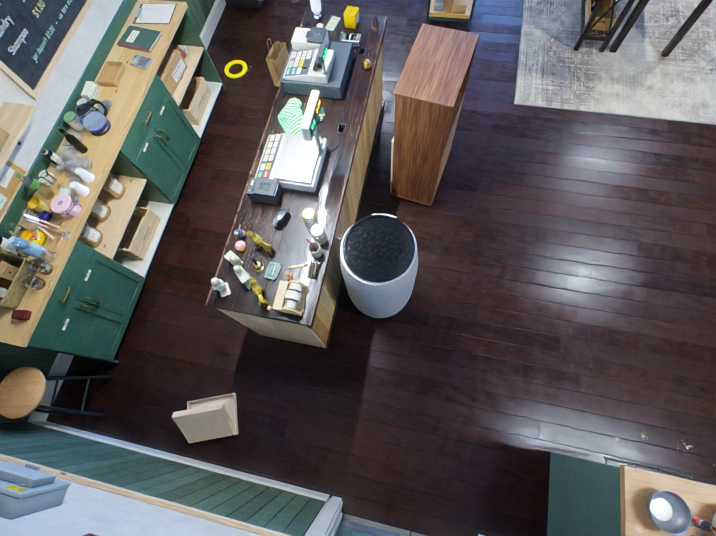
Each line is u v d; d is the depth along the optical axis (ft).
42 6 8.129
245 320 8.289
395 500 8.707
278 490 8.348
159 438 9.567
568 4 13.203
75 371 10.313
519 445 8.873
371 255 7.372
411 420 9.236
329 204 7.933
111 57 9.876
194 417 8.835
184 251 11.250
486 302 10.035
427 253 10.618
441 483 8.745
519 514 8.427
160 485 6.928
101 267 9.116
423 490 8.728
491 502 8.544
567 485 7.758
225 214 11.553
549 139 11.509
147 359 10.262
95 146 8.944
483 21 13.279
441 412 9.241
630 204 10.614
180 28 11.112
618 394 9.060
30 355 9.230
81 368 10.327
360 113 8.642
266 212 7.991
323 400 9.552
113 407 9.913
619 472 6.193
